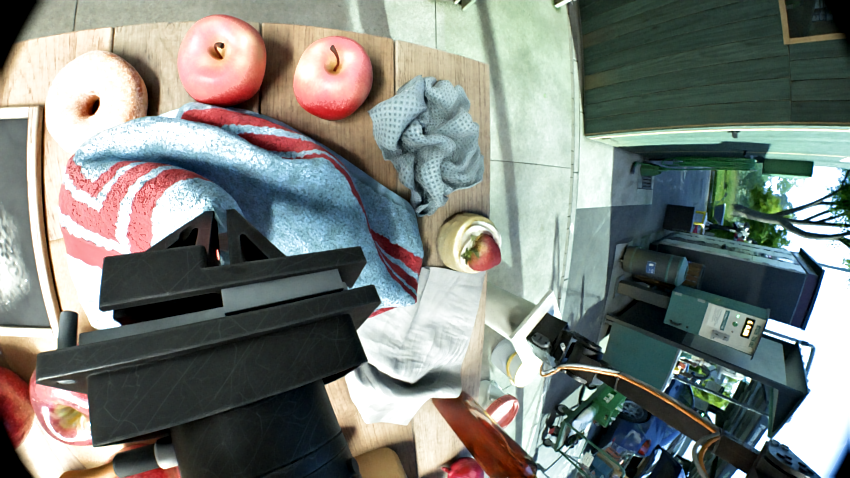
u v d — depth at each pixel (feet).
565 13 4.705
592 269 7.228
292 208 0.580
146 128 0.354
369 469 1.015
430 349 1.084
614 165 6.853
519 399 6.726
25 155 0.307
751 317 4.574
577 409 7.782
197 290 0.198
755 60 2.369
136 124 0.341
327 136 0.770
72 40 0.315
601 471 7.193
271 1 2.298
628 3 3.919
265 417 0.189
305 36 0.657
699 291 6.338
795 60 1.853
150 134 0.361
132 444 0.562
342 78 0.568
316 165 0.546
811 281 4.507
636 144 5.929
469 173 0.952
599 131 5.396
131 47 0.418
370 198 0.864
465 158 0.946
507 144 4.544
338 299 0.270
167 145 0.390
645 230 9.332
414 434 1.241
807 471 0.307
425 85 0.791
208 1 1.947
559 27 4.682
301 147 0.593
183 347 0.167
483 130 1.058
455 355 1.225
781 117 2.275
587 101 5.486
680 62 3.474
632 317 8.502
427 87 0.797
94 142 0.288
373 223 0.855
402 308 0.934
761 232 29.346
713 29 2.769
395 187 0.923
